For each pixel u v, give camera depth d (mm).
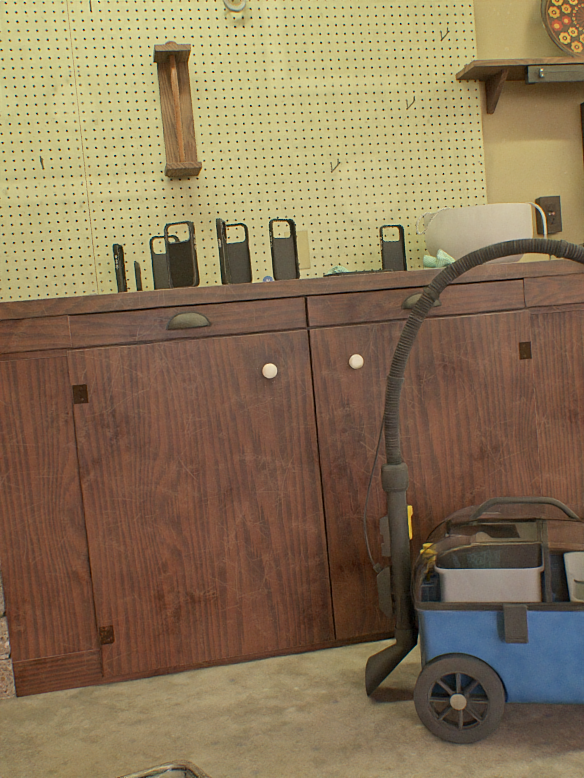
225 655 2130
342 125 2691
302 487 2143
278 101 2646
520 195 2852
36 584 2046
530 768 1539
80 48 2521
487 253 1726
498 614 1612
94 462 2038
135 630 2082
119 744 1770
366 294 2145
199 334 2068
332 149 2689
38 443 2027
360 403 2159
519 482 2259
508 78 2786
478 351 2214
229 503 2108
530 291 2230
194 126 2600
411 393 2184
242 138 2631
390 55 2707
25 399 2015
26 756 1753
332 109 2681
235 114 2622
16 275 2525
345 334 2140
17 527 2029
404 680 1960
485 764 1566
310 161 2677
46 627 2057
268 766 1627
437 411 2201
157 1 2556
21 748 1790
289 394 2122
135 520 2065
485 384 2223
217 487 2100
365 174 2715
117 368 2035
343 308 2135
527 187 2855
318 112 2697
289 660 2138
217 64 2602
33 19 2490
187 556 2096
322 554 2164
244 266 2238
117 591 2067
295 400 2125
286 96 2650
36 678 2060
